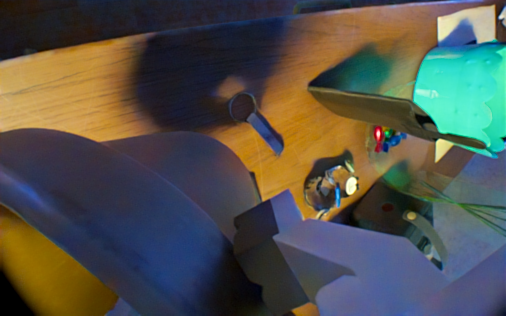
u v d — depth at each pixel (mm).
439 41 493
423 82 444
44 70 164
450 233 536
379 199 390
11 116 156
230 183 97
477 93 373
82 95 180
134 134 205
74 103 178
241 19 1166
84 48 177
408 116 215
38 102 165
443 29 496
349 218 387
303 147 317
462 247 495
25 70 157
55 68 168
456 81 400
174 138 104
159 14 966
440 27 488
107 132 194
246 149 270
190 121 231
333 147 350
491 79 359
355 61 352
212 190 81
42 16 754
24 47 737
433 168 567
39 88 164
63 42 801
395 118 232
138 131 207
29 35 740
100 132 191
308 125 317
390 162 445
